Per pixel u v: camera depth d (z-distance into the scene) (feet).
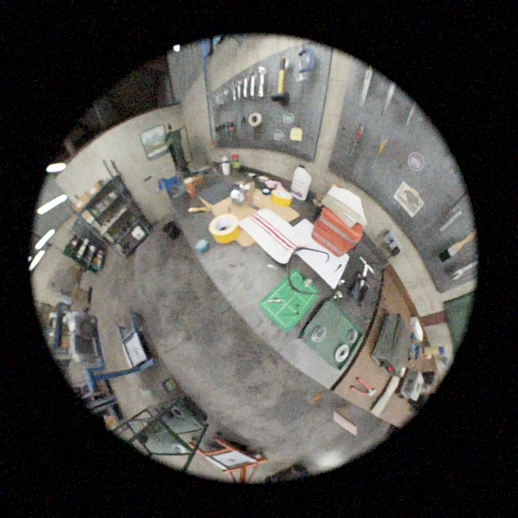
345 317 0.920
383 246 1.182
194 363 2.507
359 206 0.870
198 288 4.077
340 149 0.847
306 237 1.519
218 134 2.257
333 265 1.294
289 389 1.982
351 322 0.852
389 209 0.757
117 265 4.403
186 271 4.425
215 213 1.761
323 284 1.172
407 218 0.506
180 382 1.852
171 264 4.581
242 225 1.519
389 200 0.682
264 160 2.281
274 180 2.439
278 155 1.900
